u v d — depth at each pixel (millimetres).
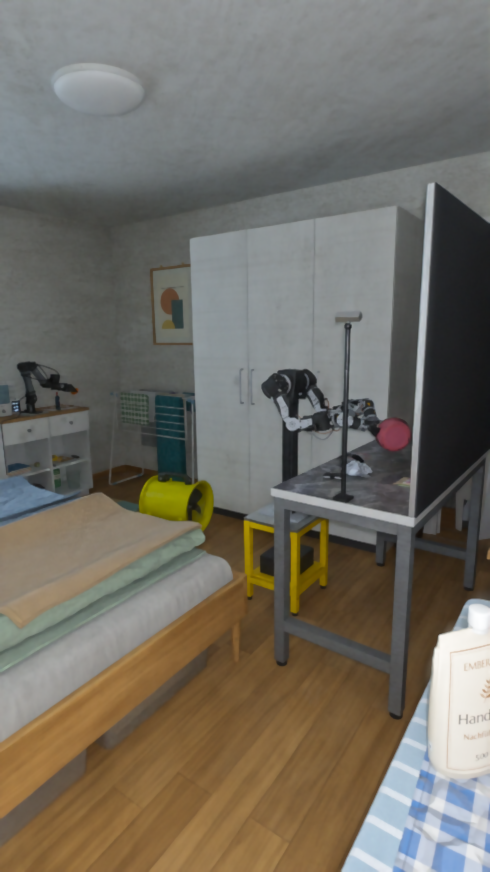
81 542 1961
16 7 1563
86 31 1693
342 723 1829
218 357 3603
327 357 3106
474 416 2197
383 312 2855
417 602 2629
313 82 2067
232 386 3575
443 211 1523
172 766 1660
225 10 1595
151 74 1981
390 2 1570
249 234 3276
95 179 3312
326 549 2732
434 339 1595
